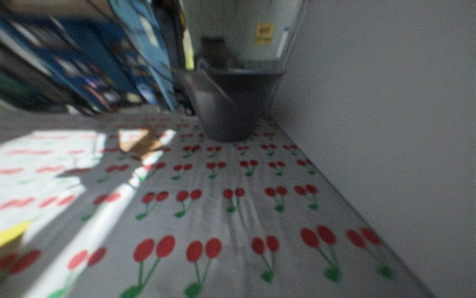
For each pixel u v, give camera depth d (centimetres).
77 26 228.2
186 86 22.9
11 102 236.7
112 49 281.3
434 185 12.3
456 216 11.2
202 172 26.4
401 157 14.5
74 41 221.6
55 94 39.0
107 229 17.1
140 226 17.5
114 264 14.1
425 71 12.6
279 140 38.3
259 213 19.3
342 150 21.9
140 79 363.2
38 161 28.3
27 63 31.7
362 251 15.6
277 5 144.6
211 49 135.8
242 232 17.1
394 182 15.2
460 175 10.9
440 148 11.8
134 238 16.3
